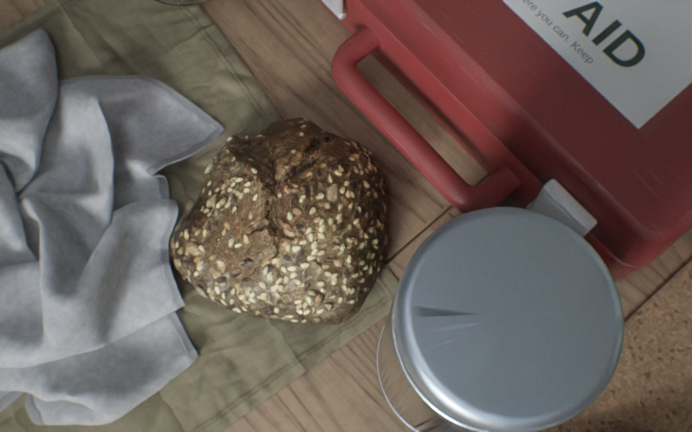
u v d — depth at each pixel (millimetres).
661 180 384
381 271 458
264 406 438
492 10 410
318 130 465
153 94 482
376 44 464
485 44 404
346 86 454
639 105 395
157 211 450
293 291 424
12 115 455
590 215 396
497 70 400
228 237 430
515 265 313
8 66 479
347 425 435
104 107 462
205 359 444
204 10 506
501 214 320
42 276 416
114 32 500
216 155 464
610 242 400
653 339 444
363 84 453
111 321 440
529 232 318
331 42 500
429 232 465
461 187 436
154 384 429
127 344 442
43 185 463
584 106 395
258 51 498
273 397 439
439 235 316
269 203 427
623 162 387
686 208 380
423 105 480
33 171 460
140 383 428
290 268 421
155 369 435
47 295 410
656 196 382
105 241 431
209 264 432
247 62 496
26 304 431
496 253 314
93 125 460
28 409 425
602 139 390
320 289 424
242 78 492
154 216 450
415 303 307
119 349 441
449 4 411
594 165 386
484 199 434
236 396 438
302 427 435
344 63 457
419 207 470
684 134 391
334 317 432
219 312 451
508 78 399
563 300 310
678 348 442
